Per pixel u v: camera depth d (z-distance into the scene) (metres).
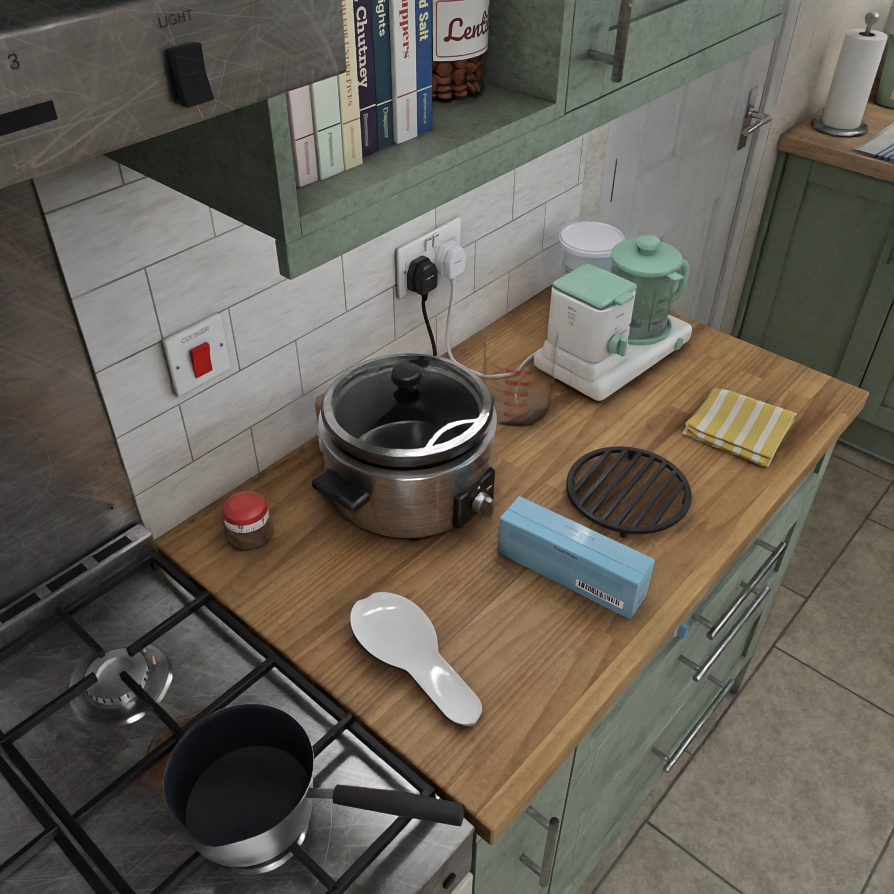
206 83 0.418
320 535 1.220
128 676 1.002
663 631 1.098
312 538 1.216
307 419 1.348
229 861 0.825
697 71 1.148
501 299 1.620
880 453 2.708
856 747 1.972
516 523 1.141
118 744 0.983
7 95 0.360
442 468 1.125
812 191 2.391
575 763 1.139
